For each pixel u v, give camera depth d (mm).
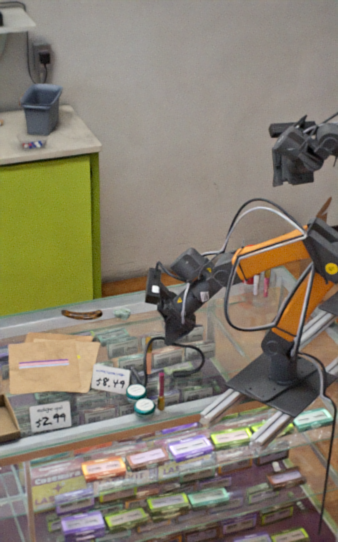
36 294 4017
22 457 2200
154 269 2354
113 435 2265
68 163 3777
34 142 3777
